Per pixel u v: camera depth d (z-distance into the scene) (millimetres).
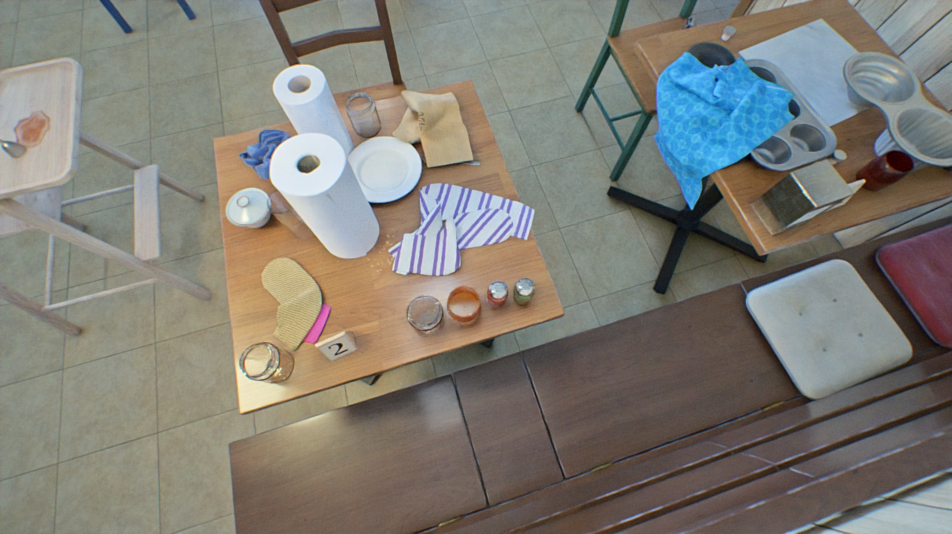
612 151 1964
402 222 995
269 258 959
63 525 1394
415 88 2100
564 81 2122
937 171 1056
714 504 727
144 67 2143
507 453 1082
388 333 896
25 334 1630
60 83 1122
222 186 1029
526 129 2009
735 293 1247
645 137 1995
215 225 1810
